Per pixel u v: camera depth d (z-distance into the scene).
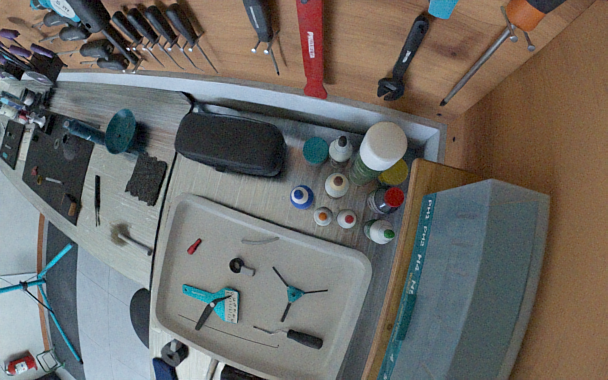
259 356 0.441
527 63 0.180
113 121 0.495
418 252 0.206
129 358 1.090
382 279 0.488
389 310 0.214
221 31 0.252
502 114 0.221
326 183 0.430
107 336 1.103
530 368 0.099
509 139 0.204
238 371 0.413
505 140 0.211
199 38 0.251
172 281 0.461
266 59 0.306
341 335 0.443
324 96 0.330
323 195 0.515
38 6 0.112
